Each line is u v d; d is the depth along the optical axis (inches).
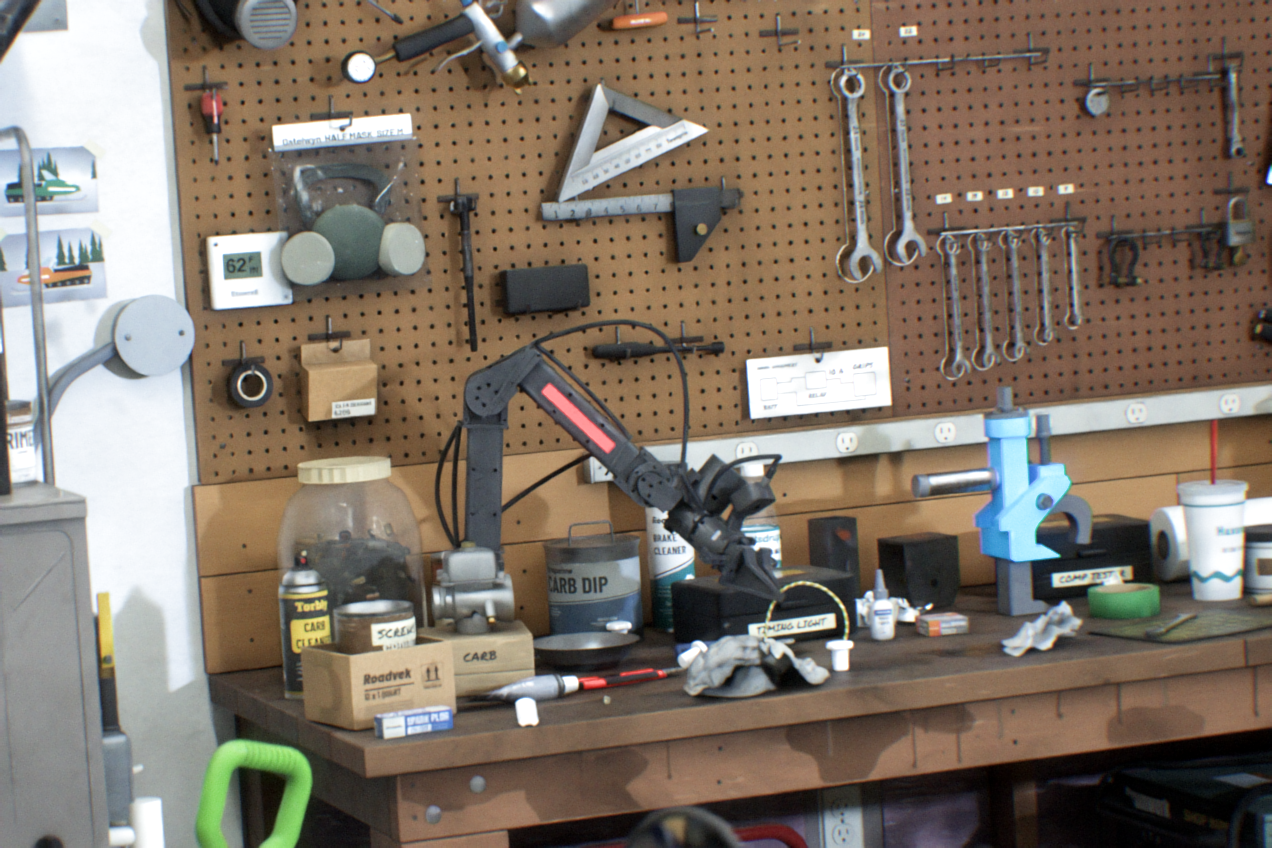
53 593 169.38
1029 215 217.50
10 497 171.01
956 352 215.52
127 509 201.96
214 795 150.53
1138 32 219.03
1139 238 219.98
